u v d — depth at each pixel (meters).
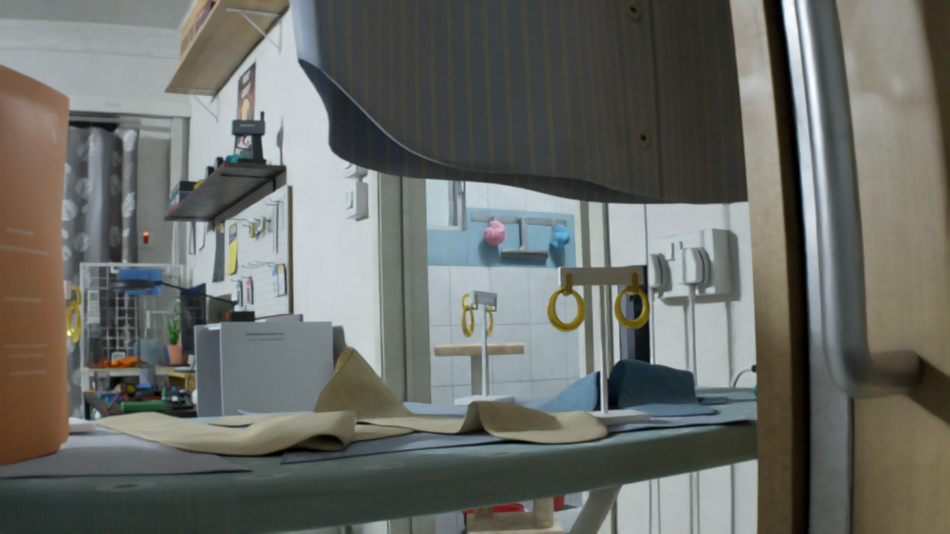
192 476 0.351
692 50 0.564
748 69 0.312
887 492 0.265
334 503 0.361
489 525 2.823
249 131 2.784
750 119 0.312
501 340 3.641
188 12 4.012
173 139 4.305
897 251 0.265
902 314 0.263
